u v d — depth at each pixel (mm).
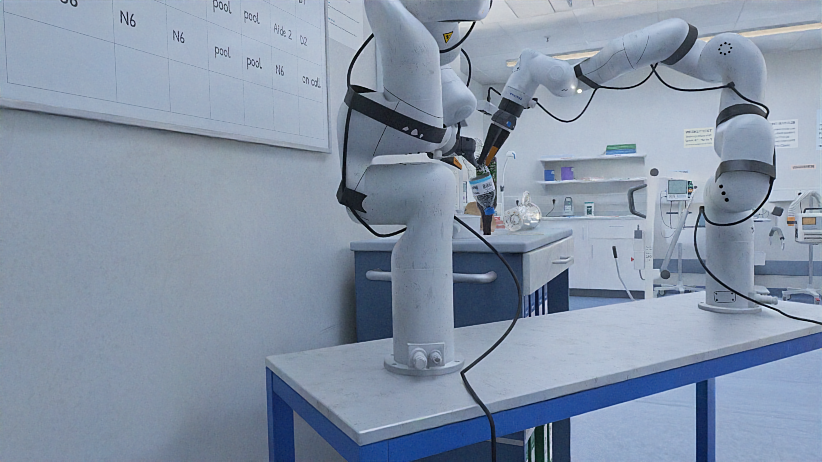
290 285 1324
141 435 944
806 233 5461
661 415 2833
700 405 1531
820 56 5861
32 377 782
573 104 6874
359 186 850
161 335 983
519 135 7157
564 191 6970
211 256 1092
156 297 973
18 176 765
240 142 1168
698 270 6397
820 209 5496
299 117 1338
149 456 959
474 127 7005
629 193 4581
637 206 6643
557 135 6969
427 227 832
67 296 828
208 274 1085
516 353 943
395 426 650
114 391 898
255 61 1194
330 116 1456
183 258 1028
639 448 2461
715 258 1257
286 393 868
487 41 5339
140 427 943
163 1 974
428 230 833
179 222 1020
